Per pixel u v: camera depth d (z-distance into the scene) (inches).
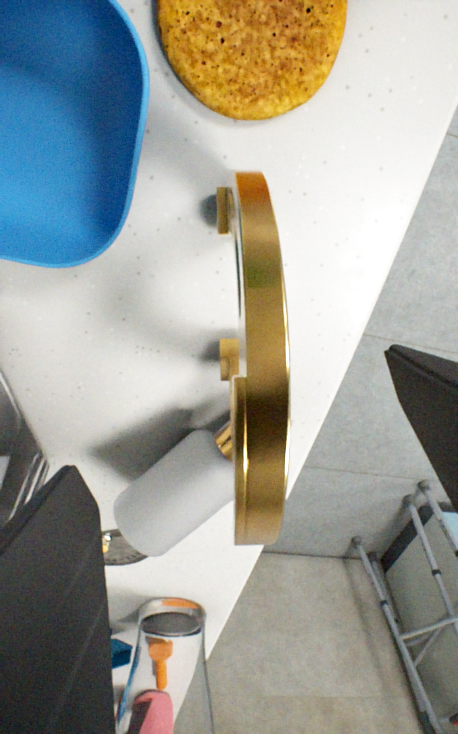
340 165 7.17
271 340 3.44
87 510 3.10
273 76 6.08
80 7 5.26
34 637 2.15
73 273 8.13
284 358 3.43
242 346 3.88
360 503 67.27
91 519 3.10
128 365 9.33
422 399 2.37
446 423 2.14
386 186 7.37
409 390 2.58
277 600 66.19
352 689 56.21
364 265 8.20
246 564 13.82
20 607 2.14
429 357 2.38
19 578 2.22
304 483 63.99
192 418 10.21
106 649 2.65
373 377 53.38
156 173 7.18
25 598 2.20
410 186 7.37
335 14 5.67
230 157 7.07
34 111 6.38
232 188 4.99
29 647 2.09
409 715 54.39
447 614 52.50
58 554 2.59
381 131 6.86
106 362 9.27
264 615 63.54
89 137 6.63
